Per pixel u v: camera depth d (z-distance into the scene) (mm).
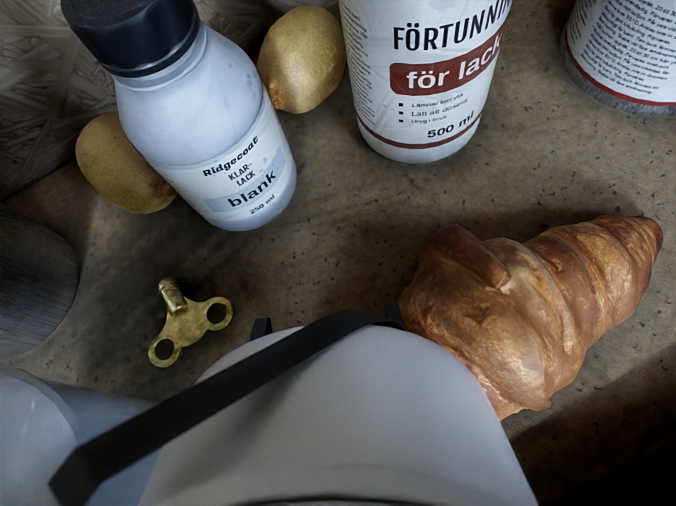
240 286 221
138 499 193
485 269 142
